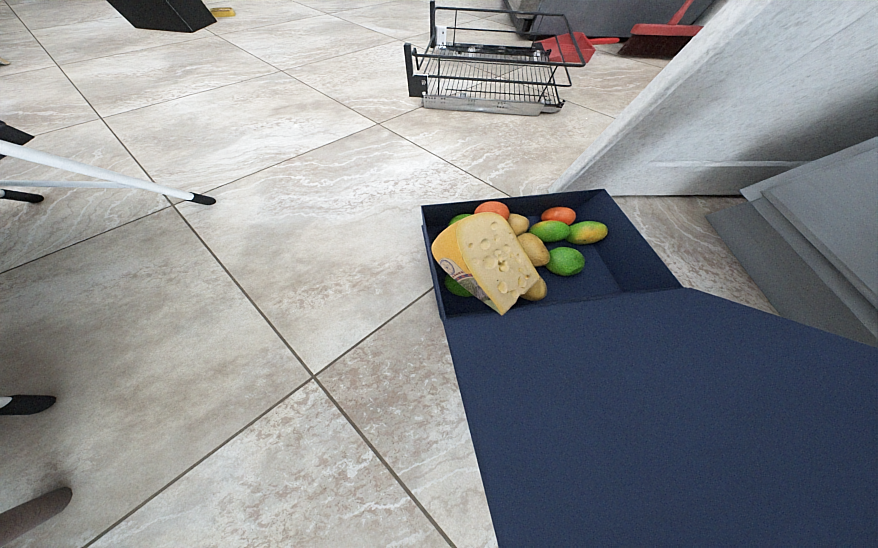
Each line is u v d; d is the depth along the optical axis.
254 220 0.451
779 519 0.093
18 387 0.301
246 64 0.803
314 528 0.242
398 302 0.371
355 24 1.032
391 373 0.318
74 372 0.311
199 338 0.337
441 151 0.574
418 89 0.632
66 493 0.249
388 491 0.258
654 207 0.489
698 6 0.838
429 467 0.269
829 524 0.090
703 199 0.505
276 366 0.320
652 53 0.884
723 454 0.116
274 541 0.237
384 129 0.618
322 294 0.375
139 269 0.392
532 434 0.133
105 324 0.344
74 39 0.886
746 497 0.100
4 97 0.663
